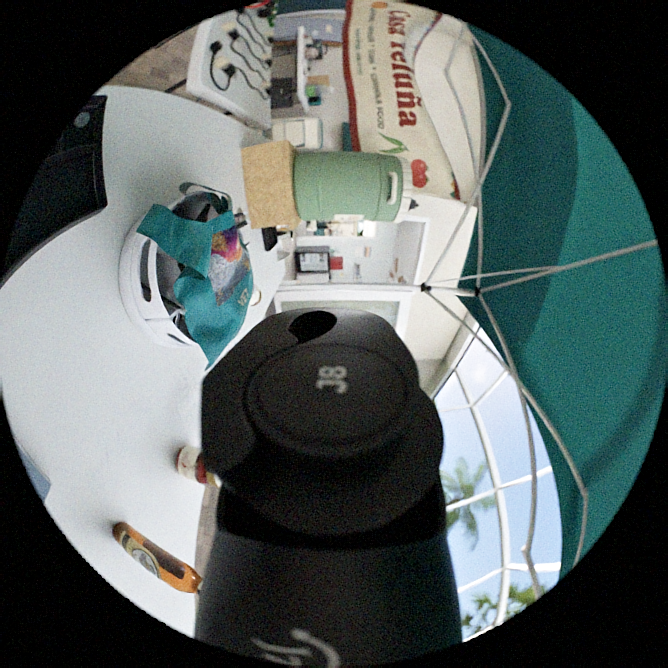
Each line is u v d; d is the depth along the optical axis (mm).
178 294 193
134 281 157
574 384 393
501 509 1155
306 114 1348
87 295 101
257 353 58
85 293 97
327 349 60
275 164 442
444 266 2146
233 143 344
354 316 91
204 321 258
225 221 216
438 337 2986
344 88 1064
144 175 137
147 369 214
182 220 157
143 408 192
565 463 274
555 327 562
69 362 73
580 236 326
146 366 212
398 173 481
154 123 89
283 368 51
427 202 1645
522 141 357
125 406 157
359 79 365
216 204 241
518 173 530
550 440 390
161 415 229
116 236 131
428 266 2167
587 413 273
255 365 52
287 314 98
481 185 729
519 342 805
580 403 331
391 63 237
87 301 102
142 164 121
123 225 137
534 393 585
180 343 248
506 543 701
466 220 1706
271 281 853
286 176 472
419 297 2482
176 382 282
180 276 179
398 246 4318
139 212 159
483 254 1033
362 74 336
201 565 466
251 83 251
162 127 111
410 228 3435
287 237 858
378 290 2389
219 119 238
